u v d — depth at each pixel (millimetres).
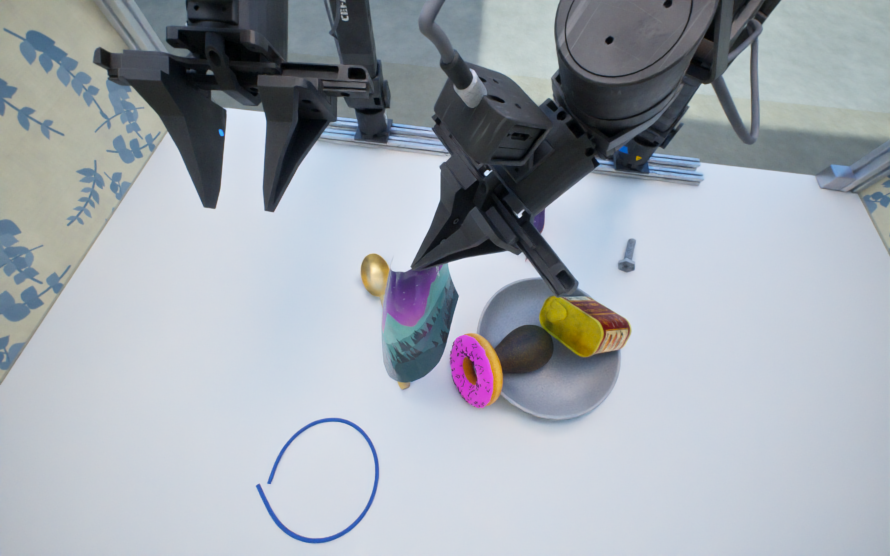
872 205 723
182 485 477
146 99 213
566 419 531
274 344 566
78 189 600
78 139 591
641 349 583
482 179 247
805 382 568
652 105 180
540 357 506
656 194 732
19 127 511
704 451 518
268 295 603
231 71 216
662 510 484
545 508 480
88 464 484
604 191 730
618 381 559
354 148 760
